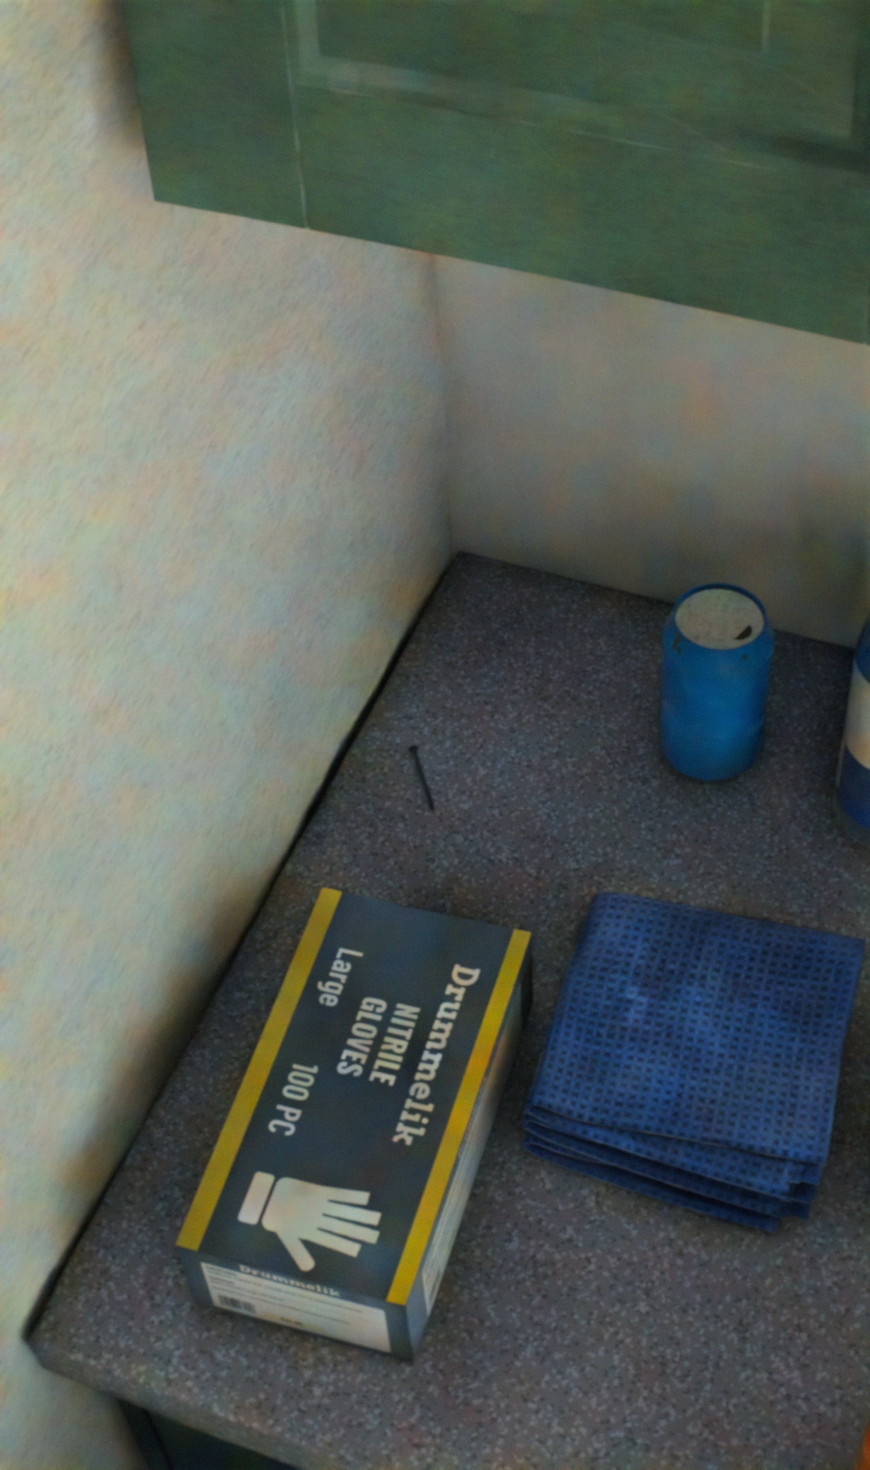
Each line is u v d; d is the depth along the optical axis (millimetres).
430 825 1270
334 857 1258
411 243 808
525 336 1269
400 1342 1022
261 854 1230
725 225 745
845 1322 1040
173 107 802
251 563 1103
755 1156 1053
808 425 1234
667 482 1312
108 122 834
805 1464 990
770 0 672
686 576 1367
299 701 1225
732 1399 1016
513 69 739
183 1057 1168
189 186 829
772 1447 997
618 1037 1103
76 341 860
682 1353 1034
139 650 998
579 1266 1071
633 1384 1024
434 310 1273
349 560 1245
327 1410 1023
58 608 907
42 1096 1018
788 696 1326
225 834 1167
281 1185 1033
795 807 1266
